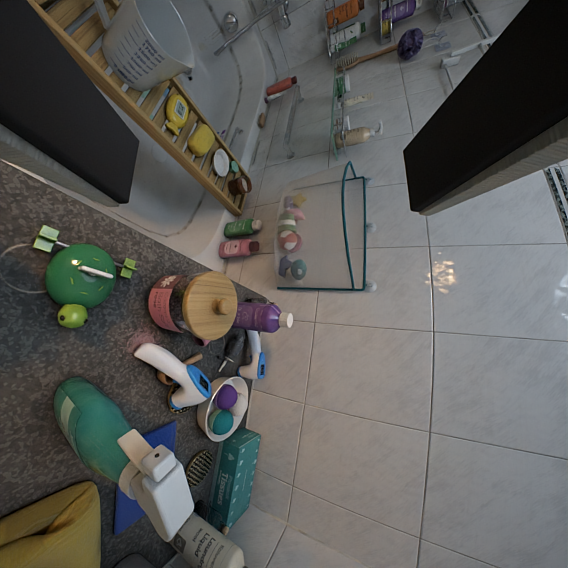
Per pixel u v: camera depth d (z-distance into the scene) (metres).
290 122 0.813
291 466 0.506
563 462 0.285
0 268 0.159
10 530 0.142
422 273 0.500
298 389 0.562
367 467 0.431
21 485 0.165
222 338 0.492
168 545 0.326
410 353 0.465
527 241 0.404
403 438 0.418
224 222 0.813
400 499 0.383
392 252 0.550
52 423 0.195
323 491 0.454
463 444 0.365
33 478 0.174
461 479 0.348
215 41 0.936
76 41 0.300
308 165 0.787
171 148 0.525
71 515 0.177
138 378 0.297
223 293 0.313
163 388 0.339
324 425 0.503
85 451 0.149
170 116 0.489
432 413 0.408
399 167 0.608
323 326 0.583
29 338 0.180
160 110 0.481
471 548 0.305
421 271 0.502
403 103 0.669
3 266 0.161
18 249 0.170
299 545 0.406
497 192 0.459
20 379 0.173
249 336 0.561
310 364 0.569
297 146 0.852
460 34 0.638
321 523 0.432
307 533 0.437
